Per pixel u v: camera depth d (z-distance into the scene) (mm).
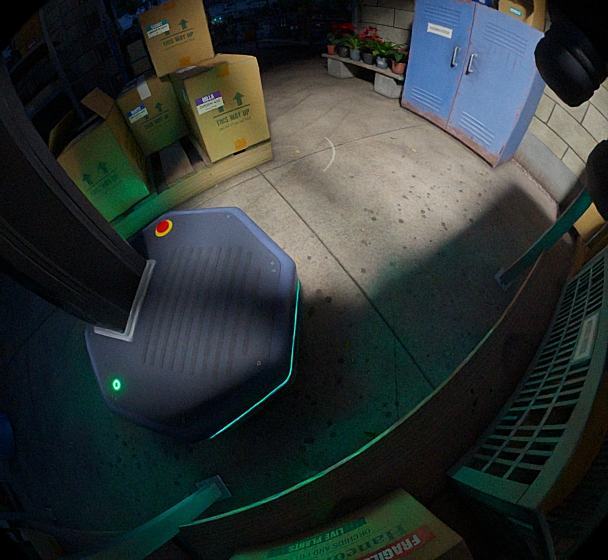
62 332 660
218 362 358
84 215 254
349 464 289
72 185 216
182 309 402
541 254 425
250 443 508
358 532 185
